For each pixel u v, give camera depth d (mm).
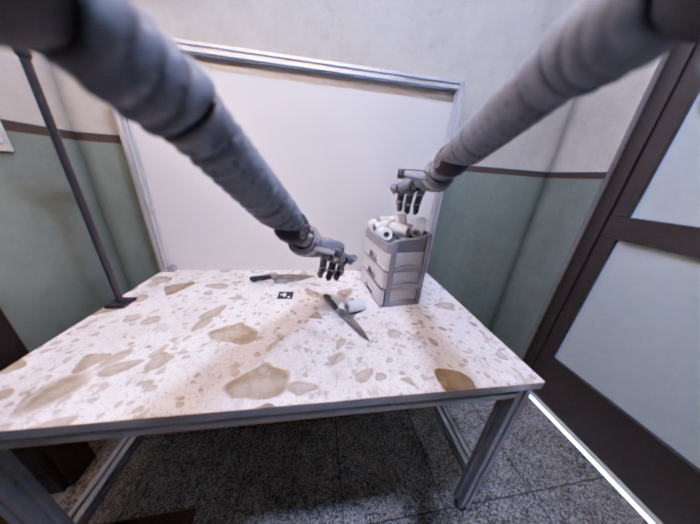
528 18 941
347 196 1030
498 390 565
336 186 1006
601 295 1047
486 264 1410
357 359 610
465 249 1342
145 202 898
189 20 791
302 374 553
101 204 966
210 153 263
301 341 660
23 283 712
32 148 734
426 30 904
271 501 844
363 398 504
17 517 518
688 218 803
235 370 551
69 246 845
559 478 971
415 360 620
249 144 302
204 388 501
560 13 952
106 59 164
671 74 826
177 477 891
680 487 808
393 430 1111
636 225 919
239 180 310
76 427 421
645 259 908
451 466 986
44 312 768
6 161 673
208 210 970
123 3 159
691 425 796
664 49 199
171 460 941
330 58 892
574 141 1109
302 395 501
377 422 1142
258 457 971
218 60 785
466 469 804
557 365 1219
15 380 490
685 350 809
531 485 942
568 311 1166
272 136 897
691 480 784
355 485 904
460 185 1181
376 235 875
